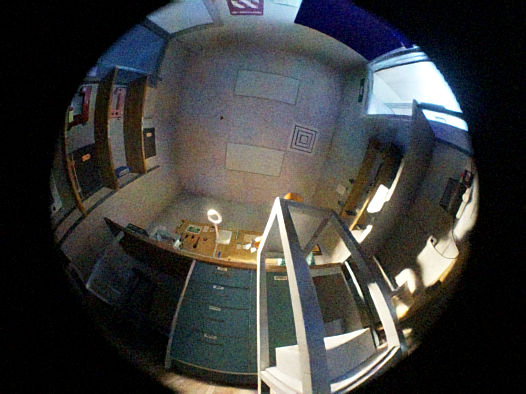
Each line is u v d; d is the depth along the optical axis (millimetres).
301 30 598
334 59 1054
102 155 450
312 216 575
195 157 2276
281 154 2312
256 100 1795
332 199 2026
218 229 1946
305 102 1801
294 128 2064
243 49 1202
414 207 564
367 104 1109
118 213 878
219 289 622
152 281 543
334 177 2030
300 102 1806
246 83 1609
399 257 613
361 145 1350
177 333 277
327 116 1912
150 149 1121
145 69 937
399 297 296
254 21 507
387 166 846
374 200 790
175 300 801
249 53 1262
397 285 499
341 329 434
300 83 1607
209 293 579
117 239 578
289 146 2238
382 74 666
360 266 292
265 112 1915
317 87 1621
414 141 334
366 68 787
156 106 1148
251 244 971
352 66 1012
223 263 778
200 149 2202
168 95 1284
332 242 1803
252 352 295
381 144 986
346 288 692
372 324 302
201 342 285
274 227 554
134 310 426
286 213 436
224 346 302
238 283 692
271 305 585
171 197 2271
